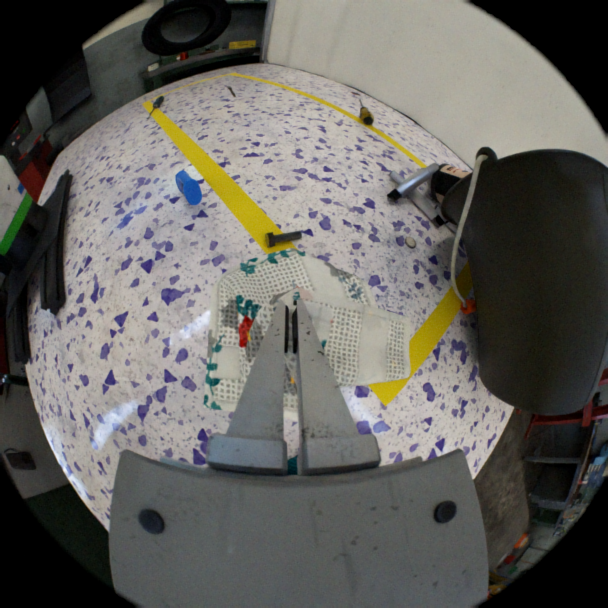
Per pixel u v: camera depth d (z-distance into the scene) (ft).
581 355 0.197
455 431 0.710
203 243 0.783
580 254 0.180
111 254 0.696
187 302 0.706
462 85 0.836
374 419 0.689
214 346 0.673
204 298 0.722
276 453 0.172
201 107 1.175
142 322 0.652
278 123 1.143
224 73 1.701
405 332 0.798
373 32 0.807
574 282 0.216
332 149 1.103
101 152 0.897
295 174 0.972
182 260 0.748
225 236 0.806
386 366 0.715
